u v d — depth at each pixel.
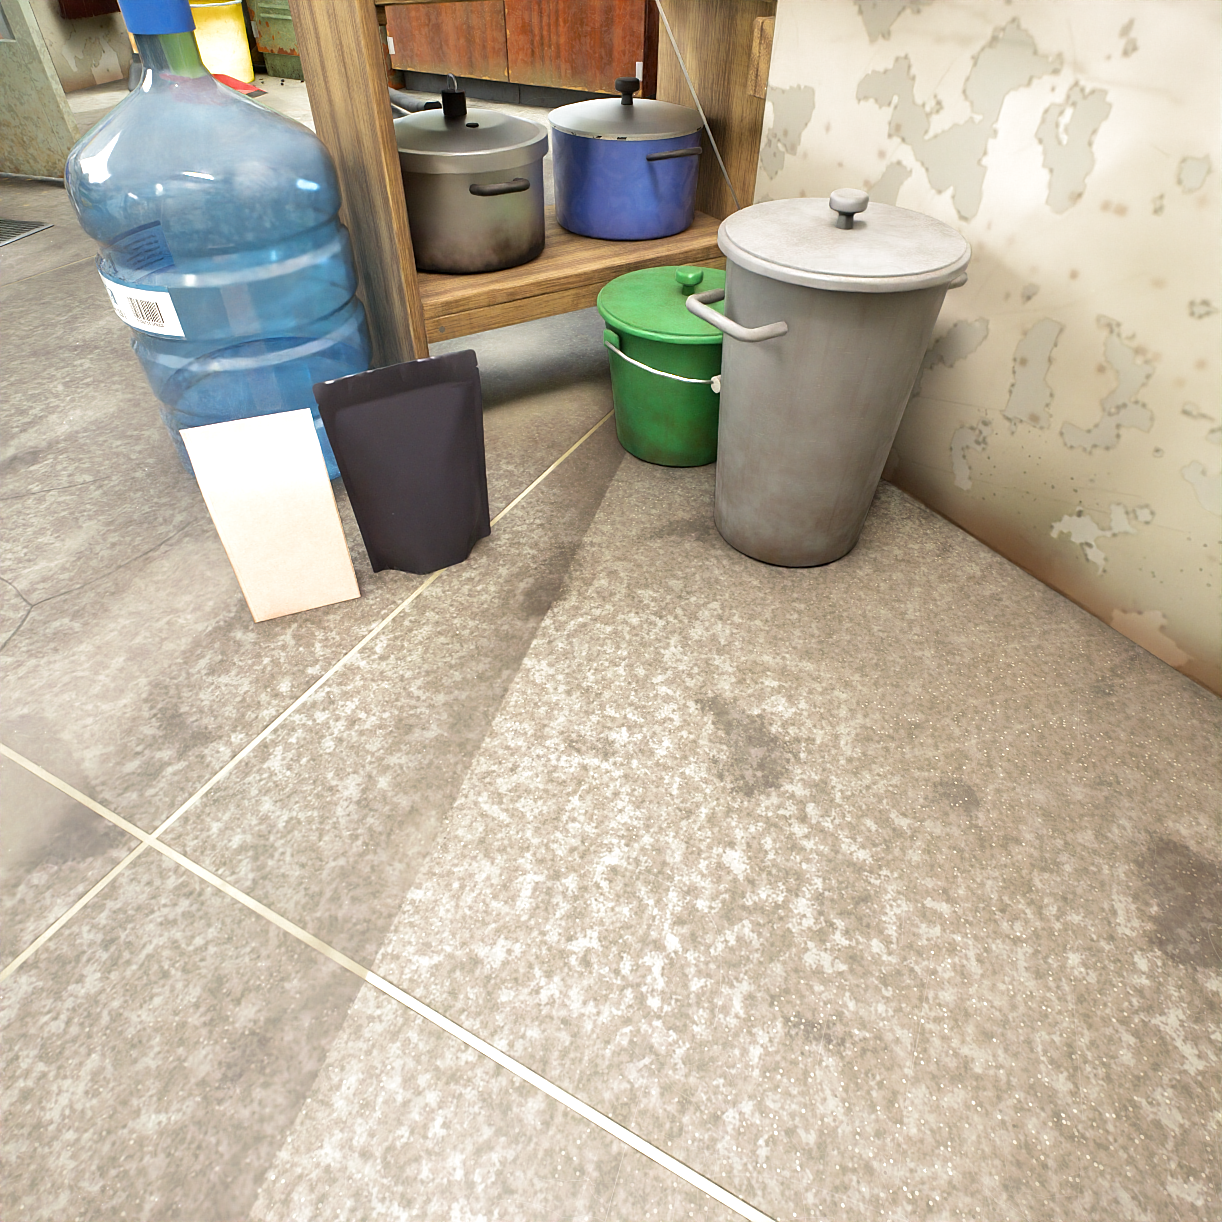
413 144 0.908
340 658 0.777
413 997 0.543
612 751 0.697
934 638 0.807
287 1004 0.538
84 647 0.784
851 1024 0.532
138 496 0.977
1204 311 0.651
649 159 1.013
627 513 0.961
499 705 0.735
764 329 0.679
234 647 0.787
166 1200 0.457
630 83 1.037
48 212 1.799
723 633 0.809
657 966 0.559
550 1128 0.486
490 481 1.010
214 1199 0.458
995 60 0.724
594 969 0.557
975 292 0.822
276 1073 0.507
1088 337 0.739
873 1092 0.502
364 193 0.910
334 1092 0.499
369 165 0.860
